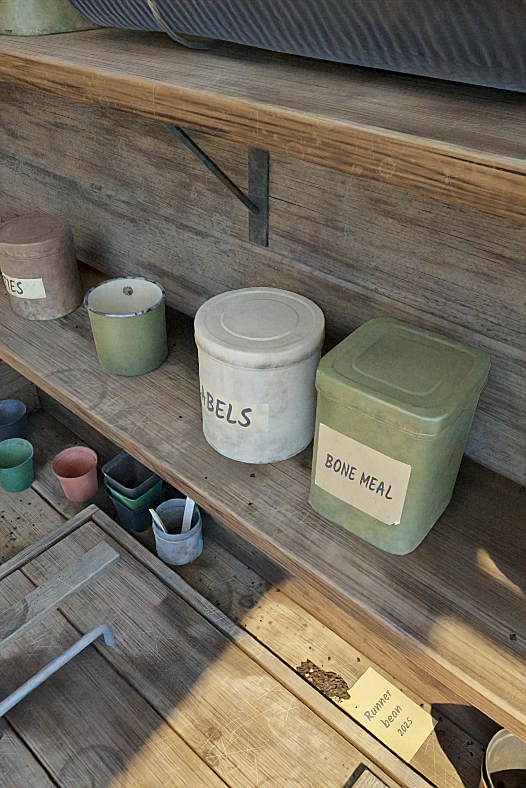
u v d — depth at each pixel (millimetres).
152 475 944
